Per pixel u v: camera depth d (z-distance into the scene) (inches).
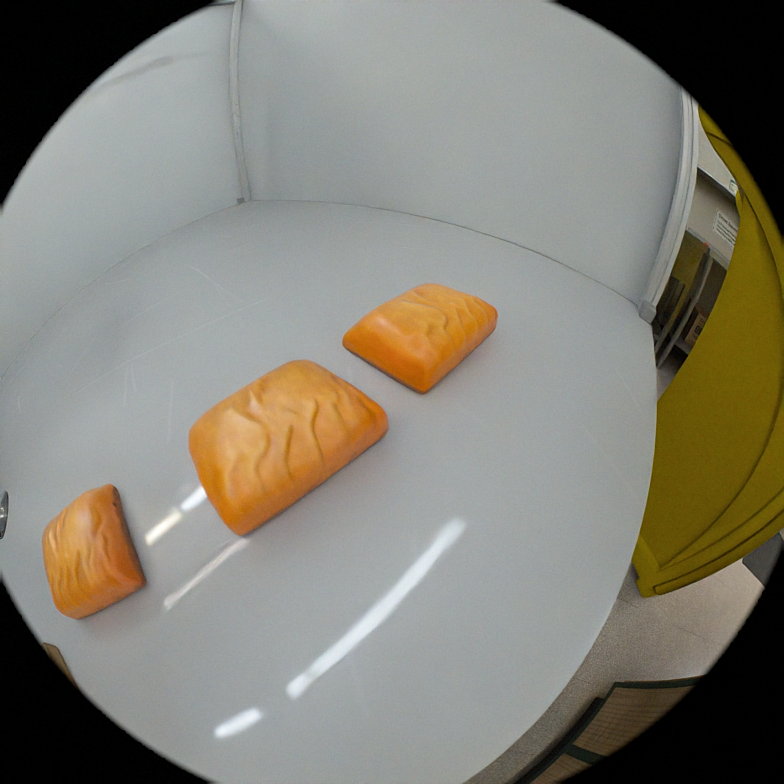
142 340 7.48
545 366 6.30
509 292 8.72
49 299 12.14
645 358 6.72
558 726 9.34
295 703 2.00
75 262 13.44
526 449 4.82
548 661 2.27
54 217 8.07
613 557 3.21
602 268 9.84
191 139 16.04
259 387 4.46
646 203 6.18
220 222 19.05
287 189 21.37
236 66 11.45
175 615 2.63
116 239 16.60
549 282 9.60
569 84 4.43
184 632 2.46
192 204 21.70
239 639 2.62
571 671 2.01
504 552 3.62
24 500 2.68
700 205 24.79
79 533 2.27
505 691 2.06
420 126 10.89
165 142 13.96
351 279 9.11
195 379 6.09
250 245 12.73
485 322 6.12
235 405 4.16
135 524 3.56
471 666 2.46
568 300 8.71
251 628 2.78
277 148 18.37
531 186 9.83
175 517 3.82
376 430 4.59
